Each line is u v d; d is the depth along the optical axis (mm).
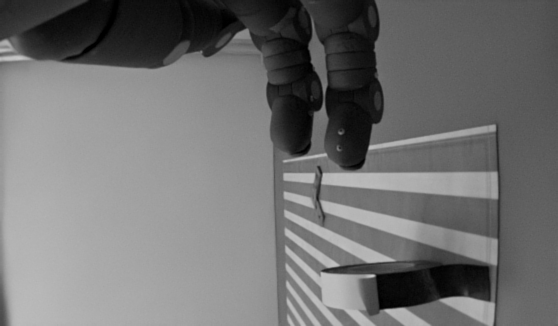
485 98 220
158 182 922
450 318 252
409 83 311
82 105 890
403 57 319
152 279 911
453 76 251
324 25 160
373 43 166
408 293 226
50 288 859
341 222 481
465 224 240
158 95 928
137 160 914
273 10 158
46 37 75
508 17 194
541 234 177
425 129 290
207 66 952
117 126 906
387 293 226
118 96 908
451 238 255
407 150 316
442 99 265
